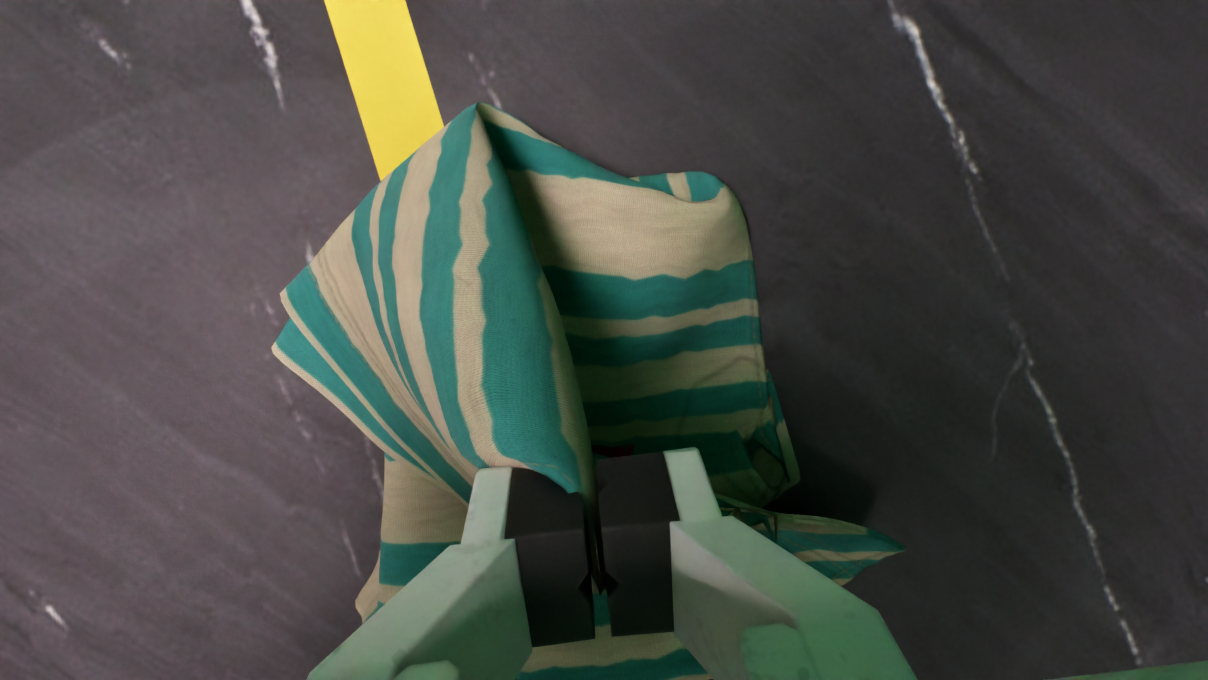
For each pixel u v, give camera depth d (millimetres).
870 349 192
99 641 189
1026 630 195
